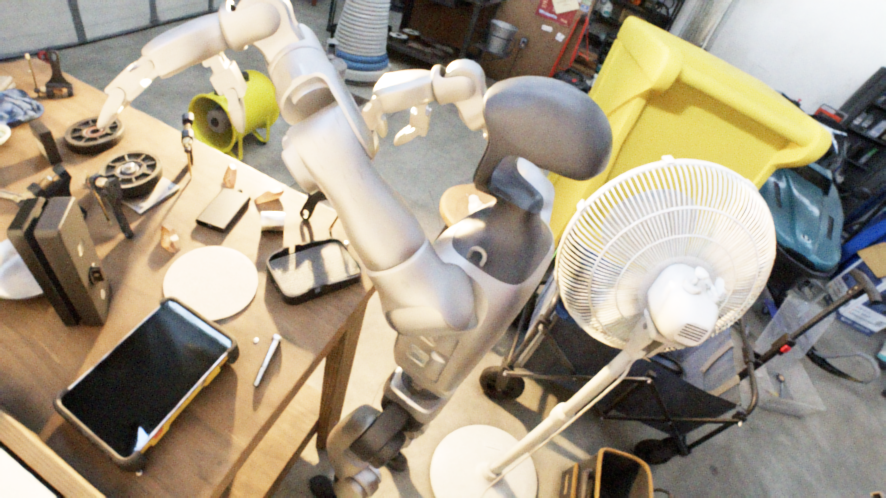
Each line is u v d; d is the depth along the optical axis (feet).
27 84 2.834
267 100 7.362
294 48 1.202
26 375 1.403
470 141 10.166
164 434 1.449
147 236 2.114
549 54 12.749
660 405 4.085
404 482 4.291
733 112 4.677
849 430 6.409
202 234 2.237
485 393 5.369
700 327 2.022
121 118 2.810
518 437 5.011
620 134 5.245
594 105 1.229
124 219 1.978
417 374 1.974
